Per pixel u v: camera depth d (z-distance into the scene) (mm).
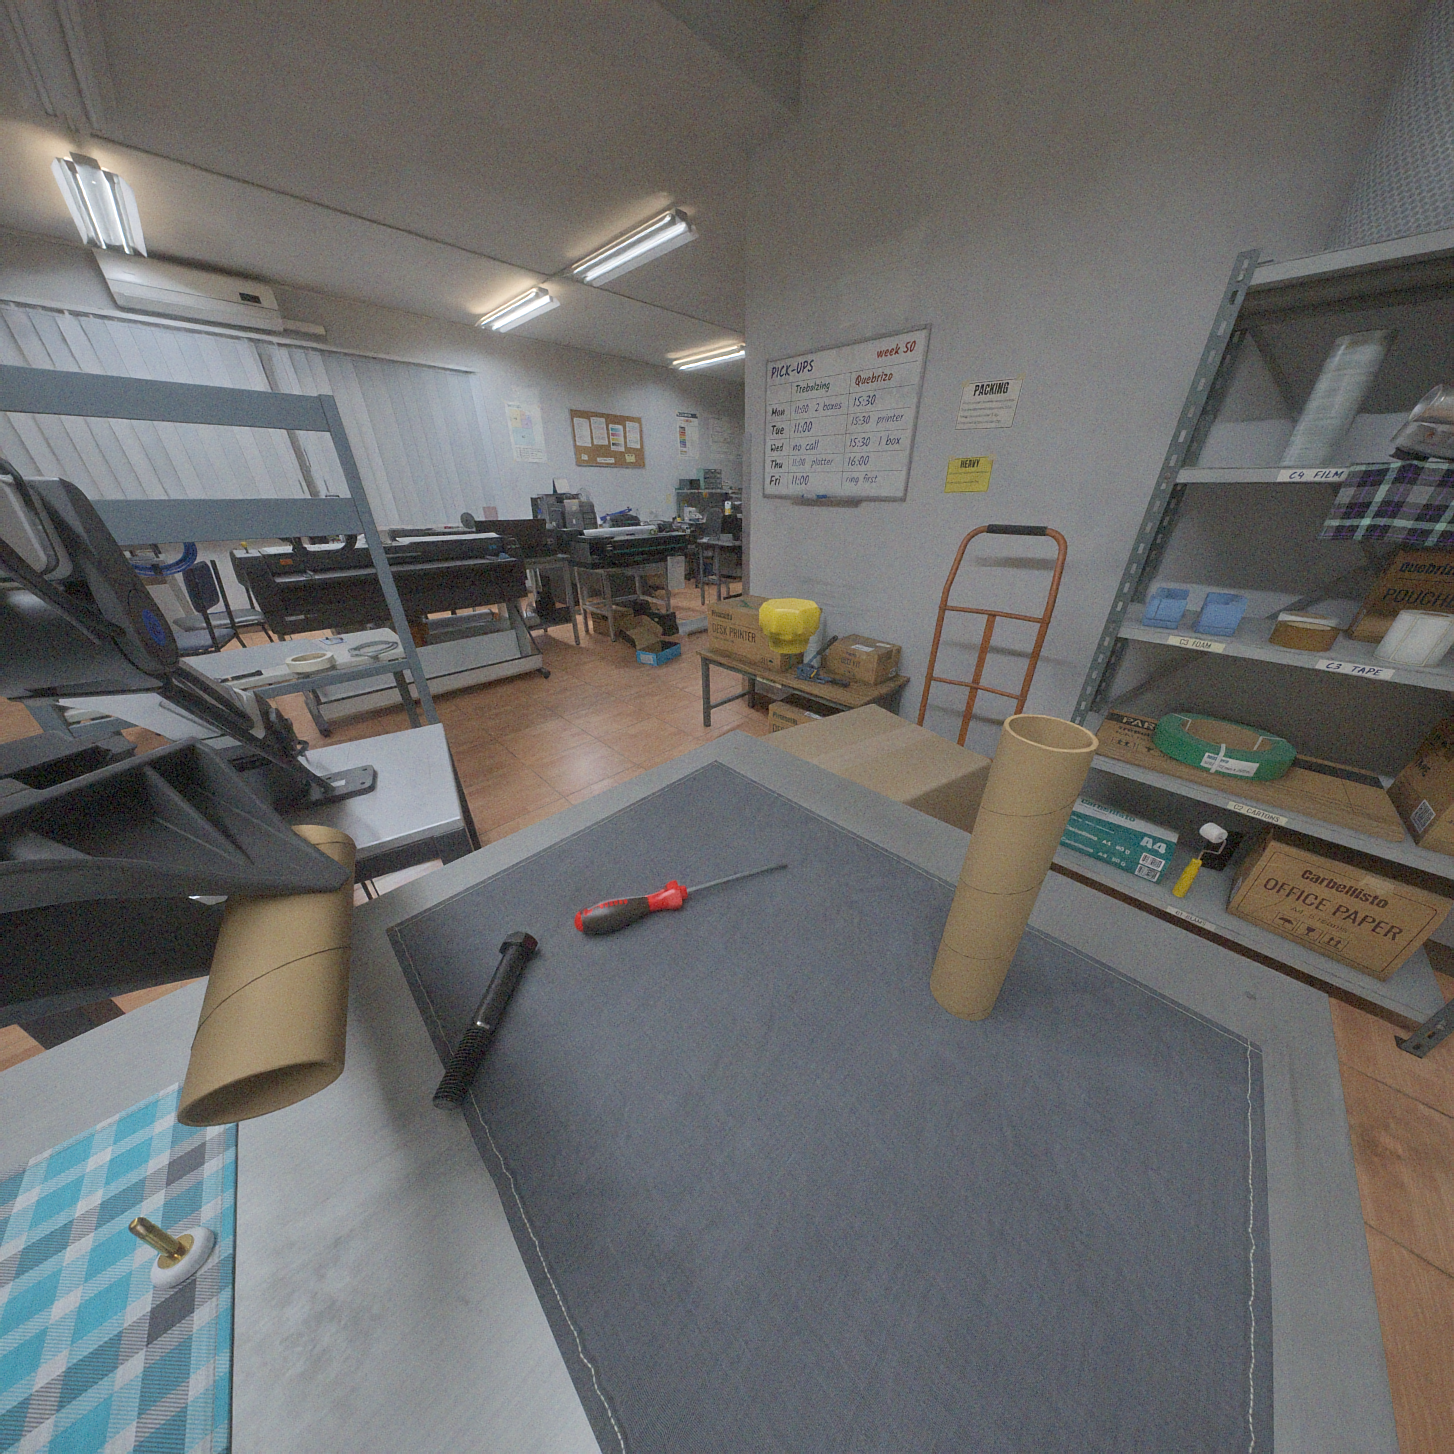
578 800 2124
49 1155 315
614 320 4772
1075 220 1402
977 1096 350
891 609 2208
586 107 2098
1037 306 1520
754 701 3021
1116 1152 321
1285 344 1219
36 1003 157
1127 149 1292
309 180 2611
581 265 3342
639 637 3900
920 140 1586
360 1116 338
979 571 1894
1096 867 1580
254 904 190
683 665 3745
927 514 1960
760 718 2890
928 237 1657
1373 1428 228
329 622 2566
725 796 690
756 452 2439
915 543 2032
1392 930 1176
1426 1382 747
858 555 2234
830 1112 341
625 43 1508
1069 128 1351
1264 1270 273
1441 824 1061
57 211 2922
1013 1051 379
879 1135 329
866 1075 362
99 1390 233
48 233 3178
